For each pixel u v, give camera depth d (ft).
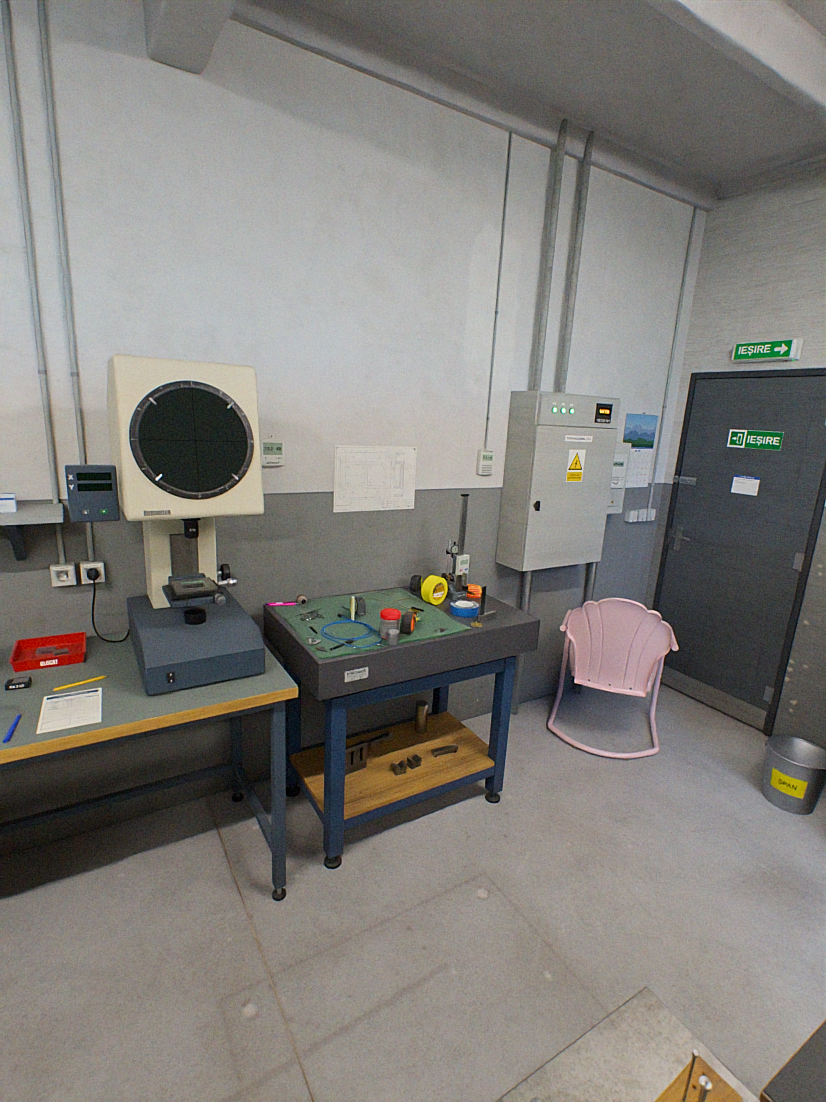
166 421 5.162
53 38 5.436
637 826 8.059
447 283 8.276
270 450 7.404
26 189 5.552
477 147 8.021
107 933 6.013
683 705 11.663
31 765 6.844
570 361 9.897
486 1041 5.171
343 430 7.957
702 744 10.254
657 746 9.889
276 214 6.842
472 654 7.197
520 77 7.466
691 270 10.997
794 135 8.446
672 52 6.728
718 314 10.806
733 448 10.773
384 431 8.301
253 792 7.407
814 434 9.587
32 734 4.770
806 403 9.652
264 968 5.731
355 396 7.932
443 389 8.664
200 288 6.598
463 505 8.092
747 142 8.760
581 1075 2.639
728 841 7.862
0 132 5.395
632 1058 2.721
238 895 6.567
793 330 9.725
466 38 6.745
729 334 10.659
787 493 10.022
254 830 7.585
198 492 5.345
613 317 10.194
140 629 5.846
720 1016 5.505
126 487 5.062
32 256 5.687
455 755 8.292
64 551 6.496
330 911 6.423
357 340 7.755
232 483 5.505
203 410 5.322
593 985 5.741
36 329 5.837
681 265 10.814
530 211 8.738
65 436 6.241
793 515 9.972
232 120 6.372
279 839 6.335
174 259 6.392
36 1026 5.092
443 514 9.223
